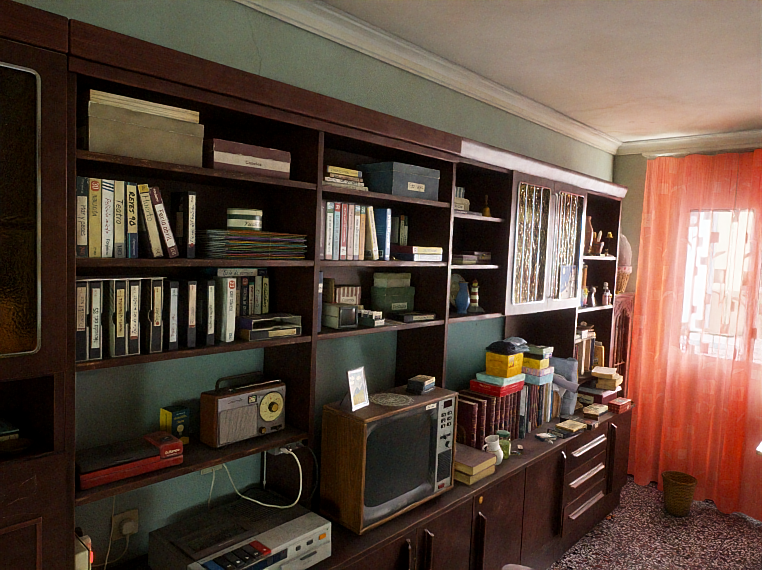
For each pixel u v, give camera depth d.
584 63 2.503
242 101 1.538
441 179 2.350
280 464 1.947
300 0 1.927
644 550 3.213
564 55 2.412
